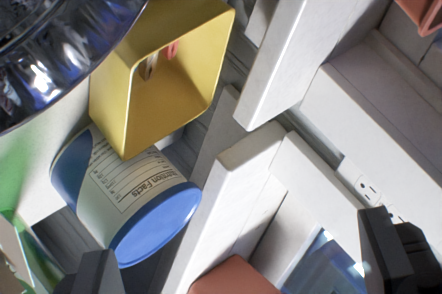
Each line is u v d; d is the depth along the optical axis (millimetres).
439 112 704
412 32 701
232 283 972
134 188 726
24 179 745
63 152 749
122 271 1274
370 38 727
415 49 708
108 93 665
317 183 776
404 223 184
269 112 700
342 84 693
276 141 785
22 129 675
